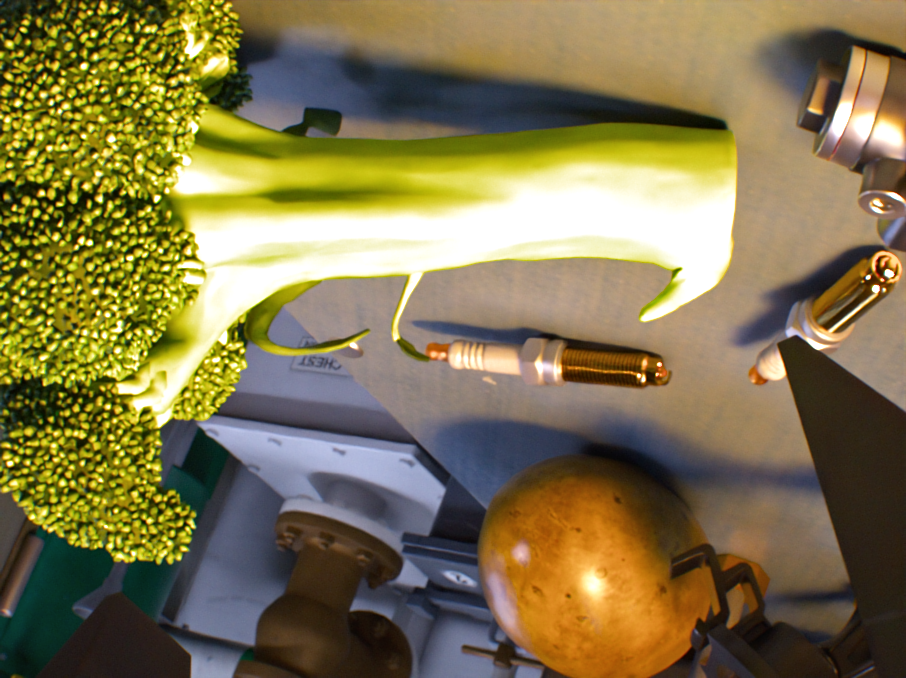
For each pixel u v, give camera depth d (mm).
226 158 411
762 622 535
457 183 413
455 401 645
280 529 2785
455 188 413
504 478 700
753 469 606
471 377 620
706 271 424
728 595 687
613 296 528
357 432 2664
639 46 410
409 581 3175
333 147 420
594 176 412
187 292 397
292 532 2740
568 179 412
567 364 558
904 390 516
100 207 371
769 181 442
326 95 481
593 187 412
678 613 619
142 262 374
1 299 370
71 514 394
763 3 380
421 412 667
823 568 667
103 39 367
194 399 446
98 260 367
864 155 371
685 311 520
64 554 2802
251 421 2745
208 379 448
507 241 416
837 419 118
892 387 517
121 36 370
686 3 390
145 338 381
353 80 469
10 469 396
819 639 742
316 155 417
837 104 368
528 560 602
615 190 412
